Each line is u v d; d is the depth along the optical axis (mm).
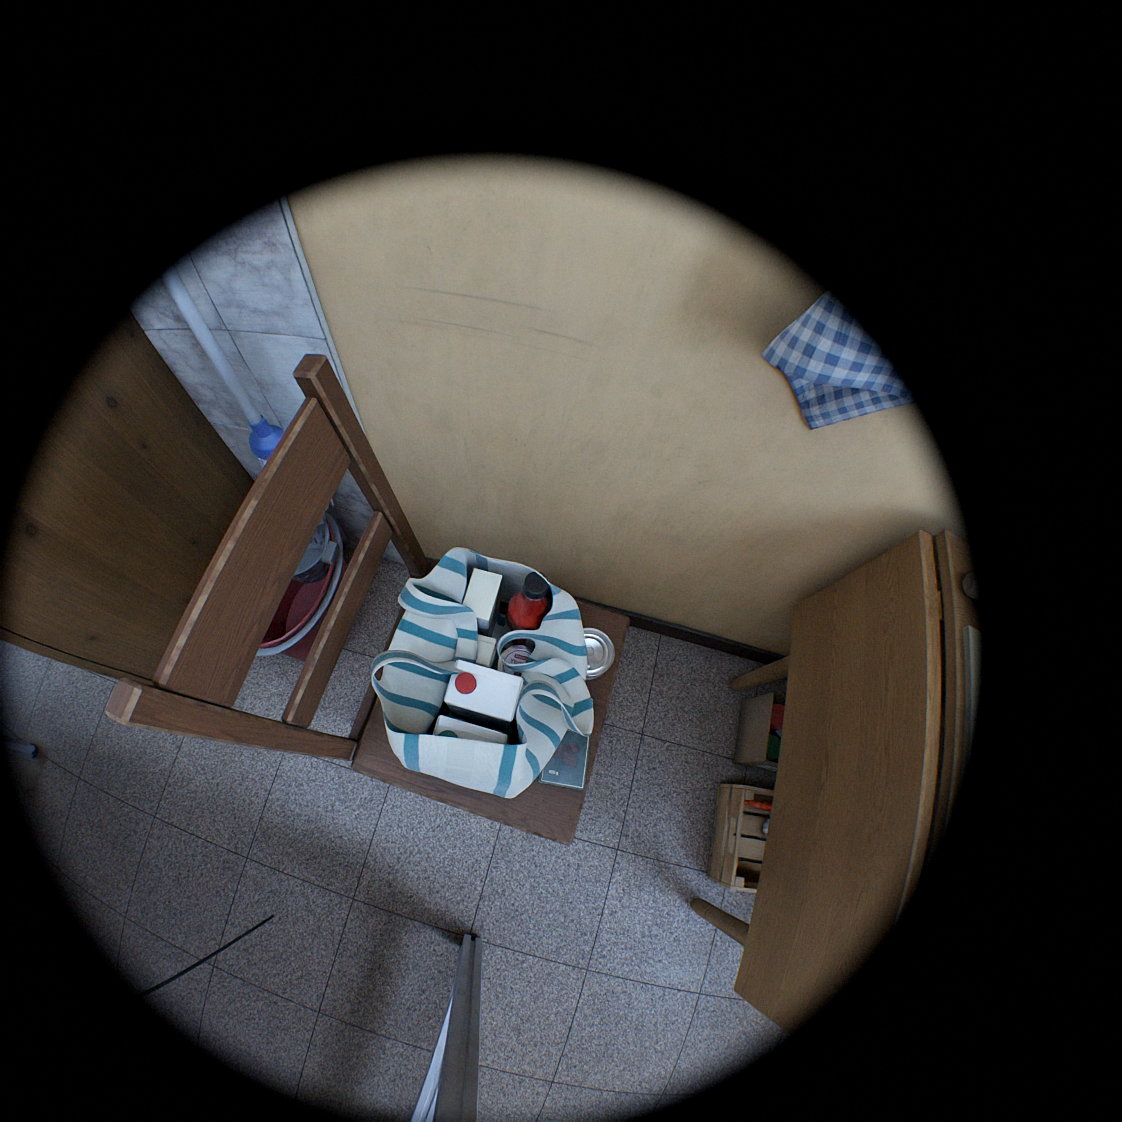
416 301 500
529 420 647
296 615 1258
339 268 474
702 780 1132
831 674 679
